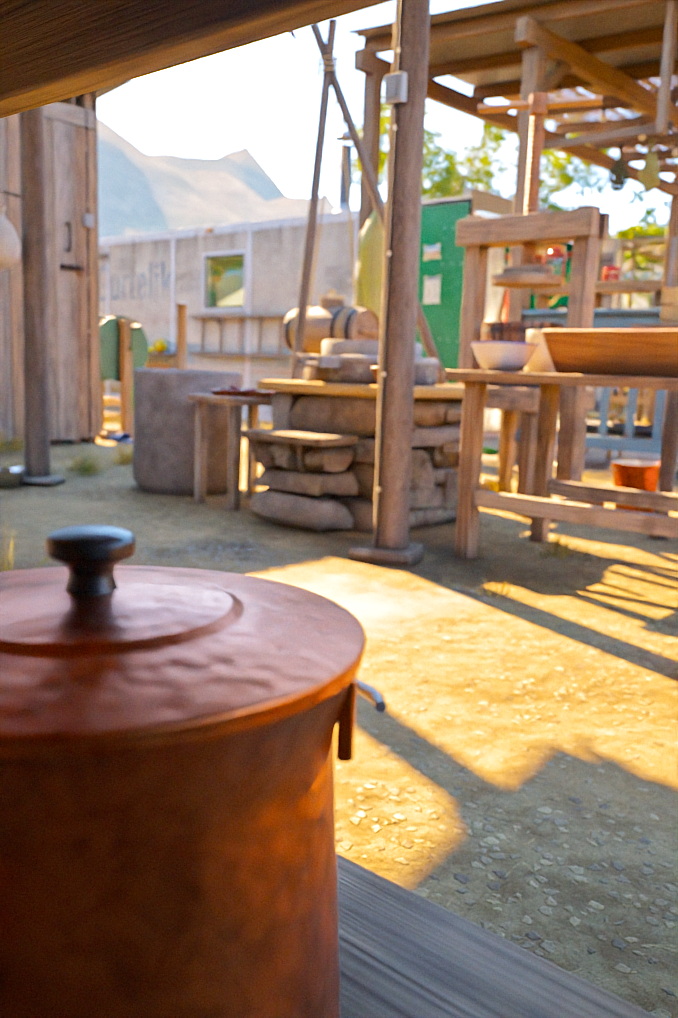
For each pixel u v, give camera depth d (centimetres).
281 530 310.7
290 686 26.3
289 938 28.5
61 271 563.7
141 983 25.2
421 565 263.3
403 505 265.4
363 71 603.2
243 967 27.0
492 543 300.8
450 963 38.3
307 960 29.6
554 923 94.4
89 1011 24.8
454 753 135.1
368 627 198.8
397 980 37.1
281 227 873.5
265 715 25.2
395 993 36.4
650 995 84.1
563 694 161.6
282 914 28.1
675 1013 81.9
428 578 247.3
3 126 524.8
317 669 27.8
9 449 533.2
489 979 37.4
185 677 26.0
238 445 345.7
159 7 44.5
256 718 25.0
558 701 158.1
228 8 41.3
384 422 261.2
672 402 313.6
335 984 32.5
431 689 161.7
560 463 366.5
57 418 575.8
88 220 571.7
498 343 259.6
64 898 24.3
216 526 313.8
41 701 24.1
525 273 359.2
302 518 306.3
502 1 523.7
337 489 306.0
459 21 558.9
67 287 568.2
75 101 581.9
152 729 23.3
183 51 45.1
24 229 381.2
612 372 242.3
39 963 24.4
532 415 353.0
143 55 46.0
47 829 23.9
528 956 39.0
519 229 364.7
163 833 25.0
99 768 23.3
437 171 1812.6
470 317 388.0
